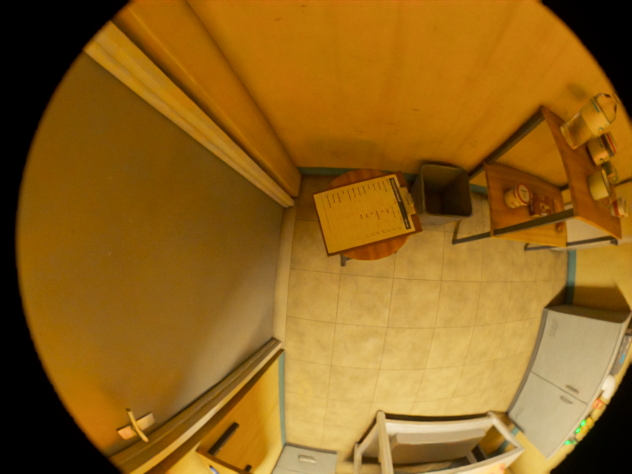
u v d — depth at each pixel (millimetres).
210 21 171
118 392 131
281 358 1028
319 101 547
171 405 279
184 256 445
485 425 704
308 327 1095
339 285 1105
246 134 543
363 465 889
